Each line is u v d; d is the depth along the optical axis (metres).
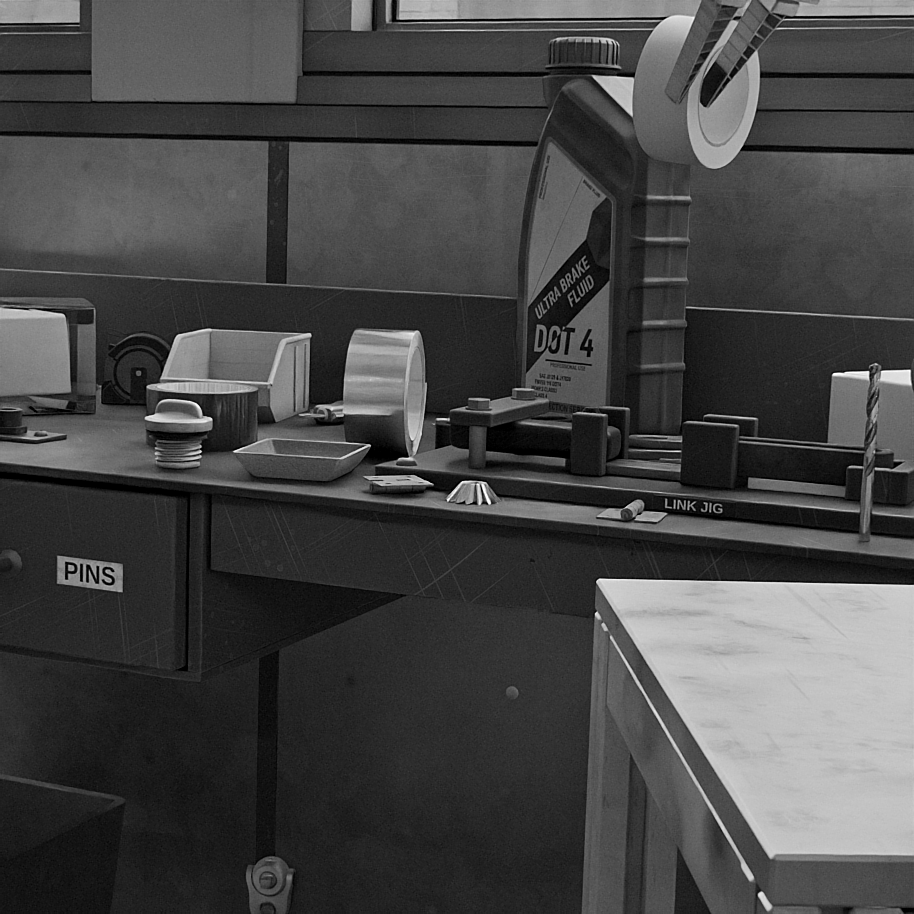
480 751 2.058
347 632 2.109
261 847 2.188
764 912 0.543
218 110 2.097
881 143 1.804
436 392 1.861
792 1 1.402
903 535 1.246
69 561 1.437
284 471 1.402
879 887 0.538
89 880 1.937
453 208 1.997
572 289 1.660
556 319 1.678
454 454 1.472
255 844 2.192
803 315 1.703
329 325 1.901
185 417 1.441
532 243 1.696
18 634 1.466
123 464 1.457
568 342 1.668
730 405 1.740
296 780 2.159
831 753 0.637
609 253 1.625
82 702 2.270
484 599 1.319
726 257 1.882
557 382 1.683
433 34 1.986
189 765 2.217
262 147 2.082
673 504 1.306
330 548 1.365
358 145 2.034
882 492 1.291
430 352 1.859
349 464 1.422
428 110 1.993
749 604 0.871
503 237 1.977
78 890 1.920
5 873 1.794
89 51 2.163
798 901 0.538
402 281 2.031
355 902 2.146
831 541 1.220
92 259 2.191
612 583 0.909
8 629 1.469
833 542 1.217
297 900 2.178
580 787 2.014
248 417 1.560
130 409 1.817
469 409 1.386
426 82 1.985
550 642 2.009
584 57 1.659
